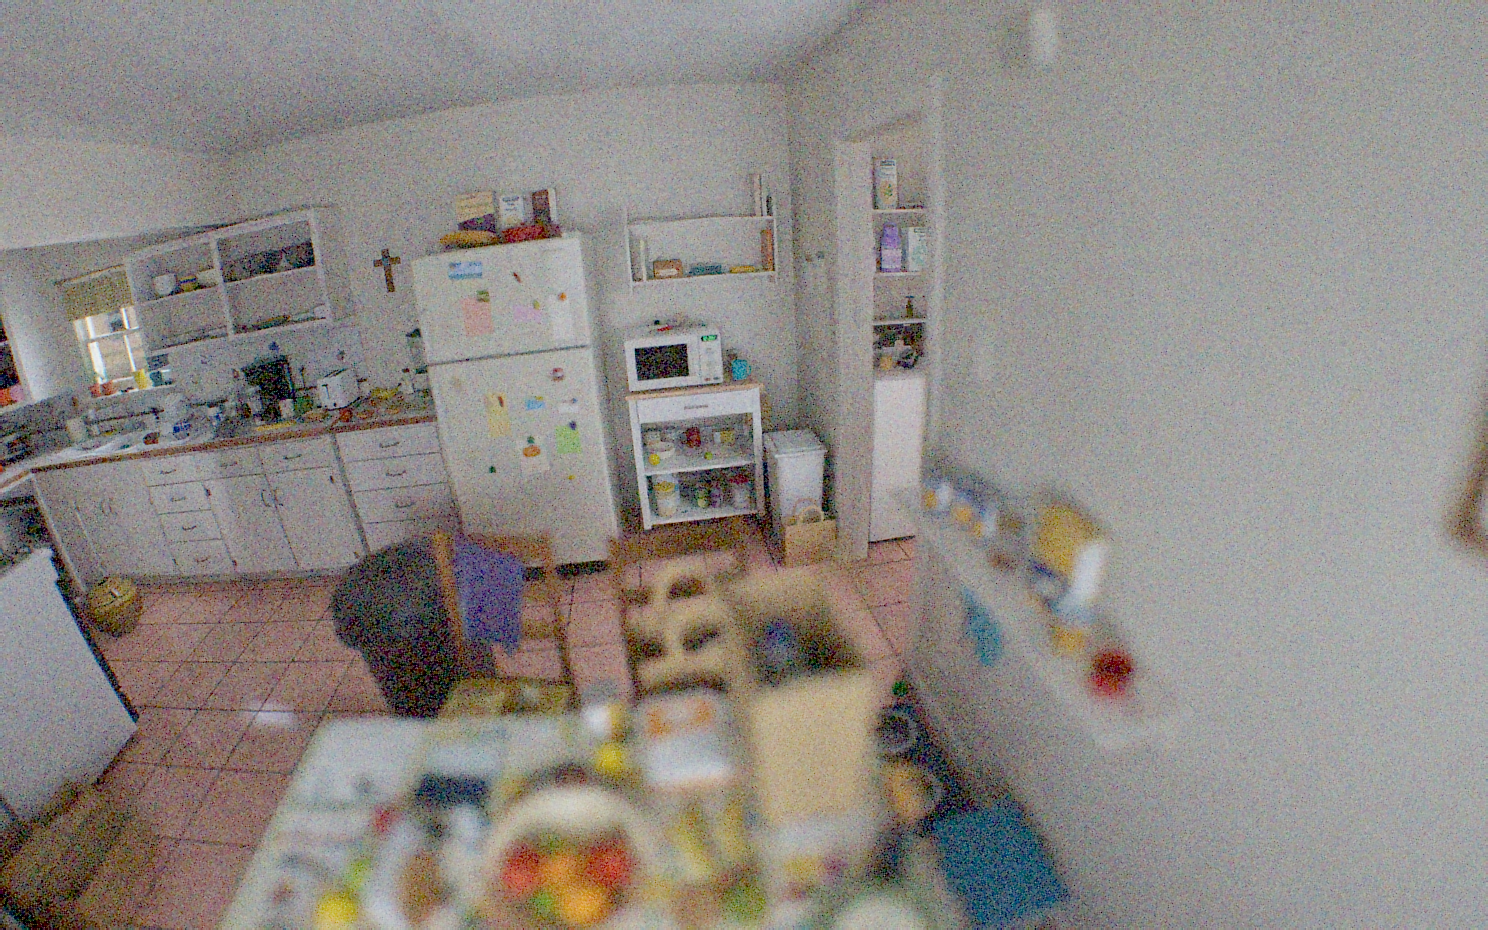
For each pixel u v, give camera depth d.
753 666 1.112
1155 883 0.884
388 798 0.960
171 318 2.891
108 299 2.754
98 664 1.682
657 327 3.272
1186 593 0.874
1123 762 1.020
